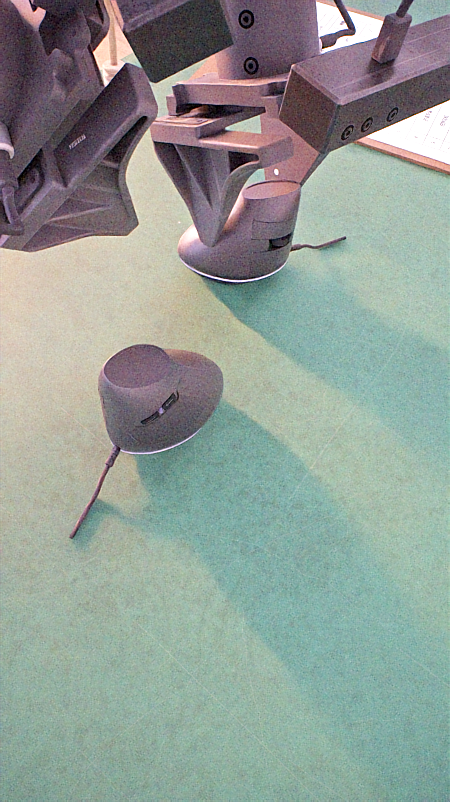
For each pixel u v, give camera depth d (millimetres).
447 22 303
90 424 377
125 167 266
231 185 350
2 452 362
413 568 341
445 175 538
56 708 291
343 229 490
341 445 381
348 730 295
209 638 313
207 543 341
